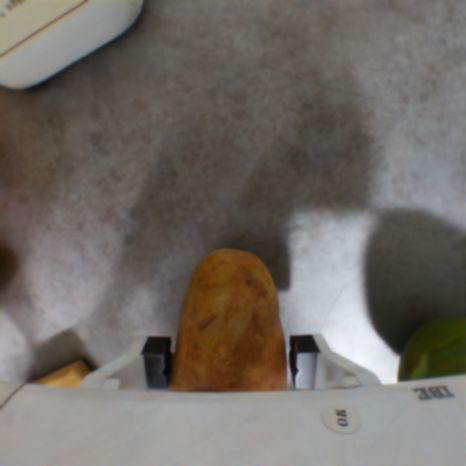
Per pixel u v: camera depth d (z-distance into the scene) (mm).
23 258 168
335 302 162
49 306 171
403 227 156
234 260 134
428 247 156
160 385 125
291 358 136
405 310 161
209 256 140
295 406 82
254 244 161
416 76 146
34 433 70
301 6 144
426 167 151
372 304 161
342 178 154
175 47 150
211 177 157
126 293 167
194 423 76
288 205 157
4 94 157
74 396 84
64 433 71
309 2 144
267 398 86
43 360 176
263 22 146
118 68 153
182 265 164
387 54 145
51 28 117
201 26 148
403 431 71
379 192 154
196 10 147
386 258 158
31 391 84
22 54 123
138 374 119
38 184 162
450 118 147
